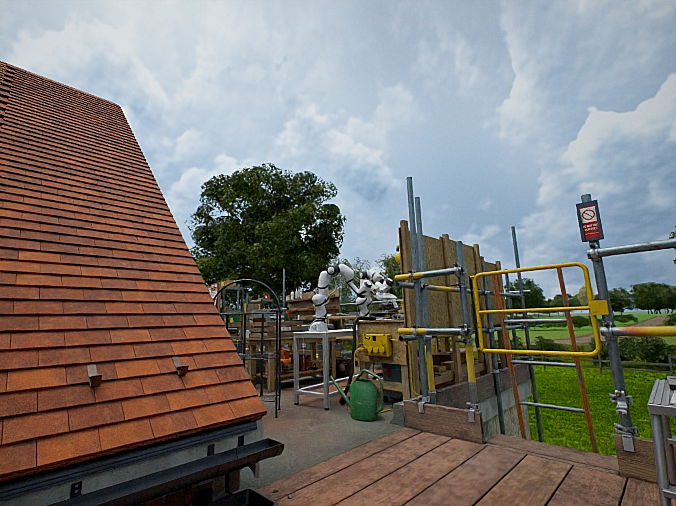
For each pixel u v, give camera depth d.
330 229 40.417
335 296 7.282
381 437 2.400
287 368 4.434
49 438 1.131
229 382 1.677
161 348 1.650
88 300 1.682
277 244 33.317
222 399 1.568
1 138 2.574
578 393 14.322
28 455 1.063
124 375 1.437
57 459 1.085
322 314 3.560
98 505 1.063
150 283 2.007
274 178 35.957
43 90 3.899
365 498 1.584
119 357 1.496
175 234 2.608
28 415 1.158
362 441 2.330
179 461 1.358
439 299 3.660
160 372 1.535
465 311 2.444
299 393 3.395
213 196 35.882
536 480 1.710
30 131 2.889
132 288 1.892
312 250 36.433
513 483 1.686
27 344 1.352
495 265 4.997
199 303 2.073
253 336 4.389
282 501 1.579
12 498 1.022
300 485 1.729
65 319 1.534
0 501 1.004
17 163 2.398
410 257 3.288
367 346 3.334
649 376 18.060
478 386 3.496
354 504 1.535
